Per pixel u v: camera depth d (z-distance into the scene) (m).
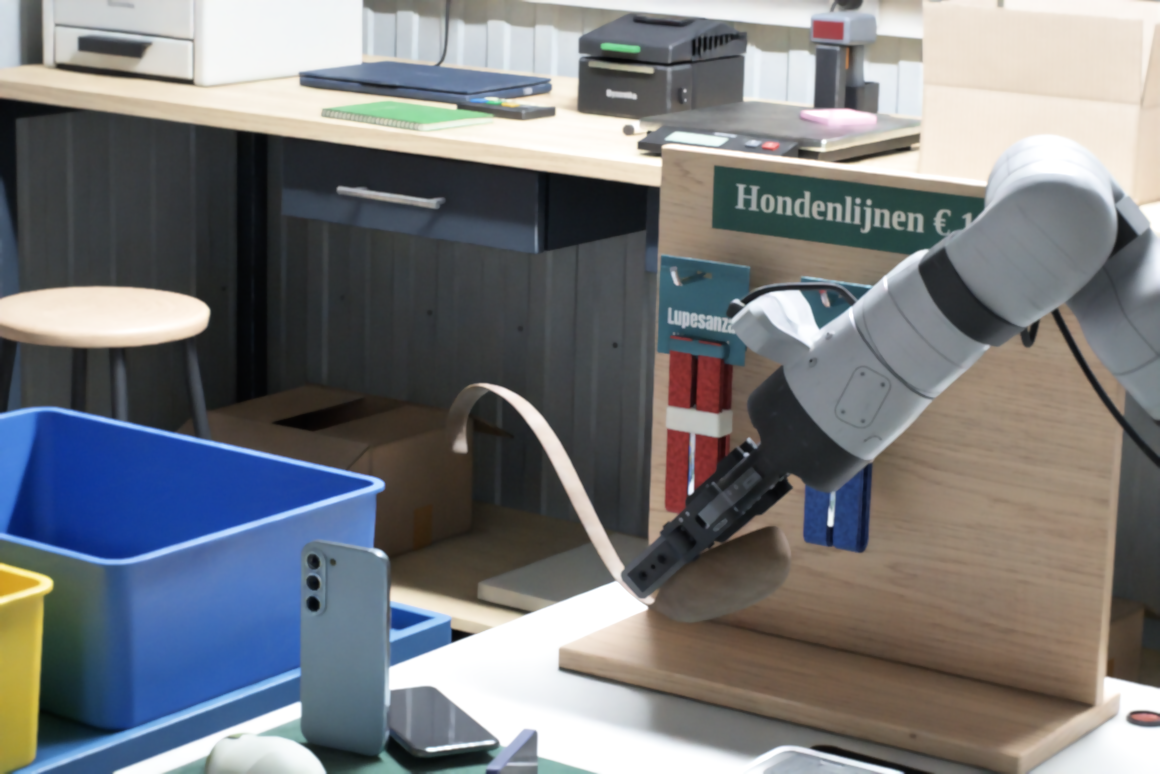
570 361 4.915
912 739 2.098
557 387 4.941
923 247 2.171
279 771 1.825
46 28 4.658
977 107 3.661
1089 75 3.566
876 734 2.115
